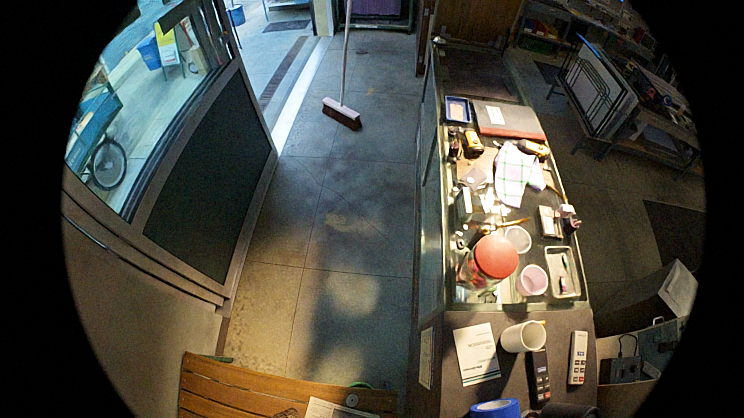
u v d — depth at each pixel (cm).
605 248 176.6
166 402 80.2
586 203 197.7
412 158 214.6
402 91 260.1
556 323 65.9
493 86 119.8
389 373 137.1
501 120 104.0
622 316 122.4
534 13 309.0
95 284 55.4
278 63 289.9
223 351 137.2
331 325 150.0
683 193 212.1
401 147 220.4
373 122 235.1
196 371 94.3
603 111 189.8
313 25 315.5
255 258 169.0
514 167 89.8
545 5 261.0
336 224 183.4
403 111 243.9
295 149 217.5
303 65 285.6
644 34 238.8
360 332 148.5
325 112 237.8
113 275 64.6
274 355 139.2
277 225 181.8
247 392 92.7
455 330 65.6
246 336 143.5
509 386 58.0
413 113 242.8
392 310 155.5
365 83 266.1
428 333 86.4
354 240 177.8
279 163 209.8
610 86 176.2
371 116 239.2
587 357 60.0
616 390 51.5
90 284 53.0
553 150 226.9
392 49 306.3
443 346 63.8
